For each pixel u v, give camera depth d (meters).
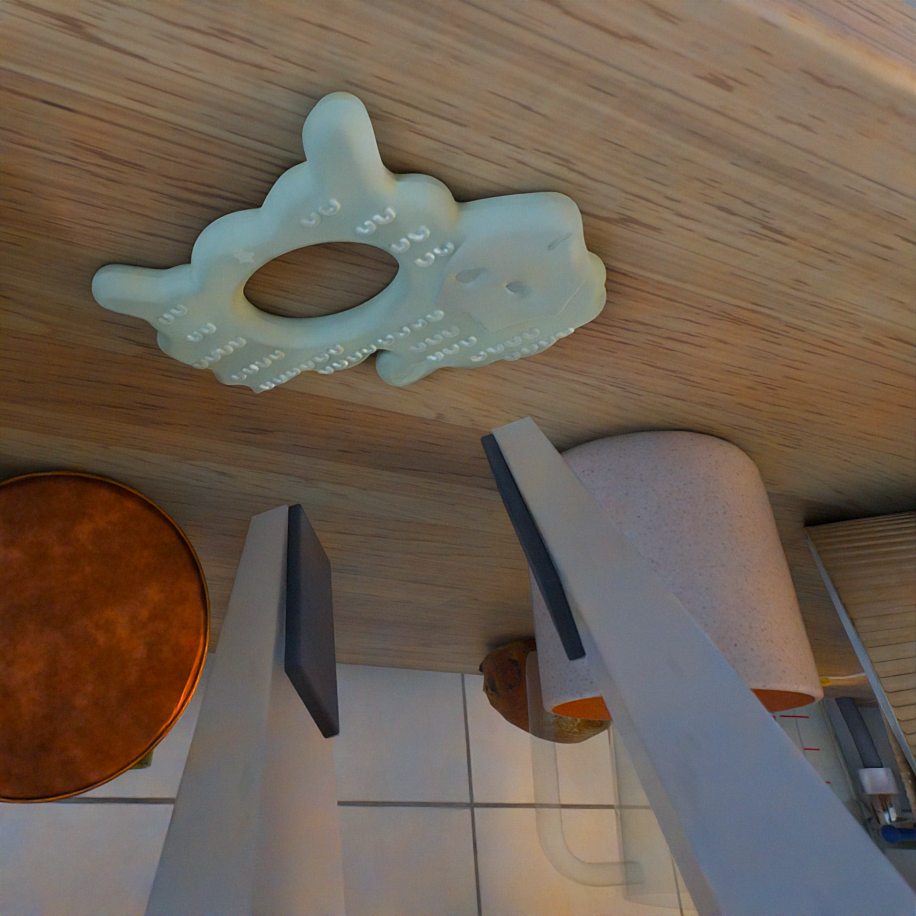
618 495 0.235
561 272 0.163
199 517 0.324
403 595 0.435
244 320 0.182
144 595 0.281
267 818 0.067
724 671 0.060
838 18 0.129
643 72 0.131
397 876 0.572
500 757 0.648
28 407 0.238
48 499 0.272
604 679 0.072
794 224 0.164
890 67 0.131
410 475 0.284
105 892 0.496
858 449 0.263
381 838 0.580
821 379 0.221
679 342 0.205
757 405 0.235
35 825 0.496
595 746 0.689
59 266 0.177
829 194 0.156
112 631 0.274
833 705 0.831
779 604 0.220
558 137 0.143
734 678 0.059
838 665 0.623
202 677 0.578
